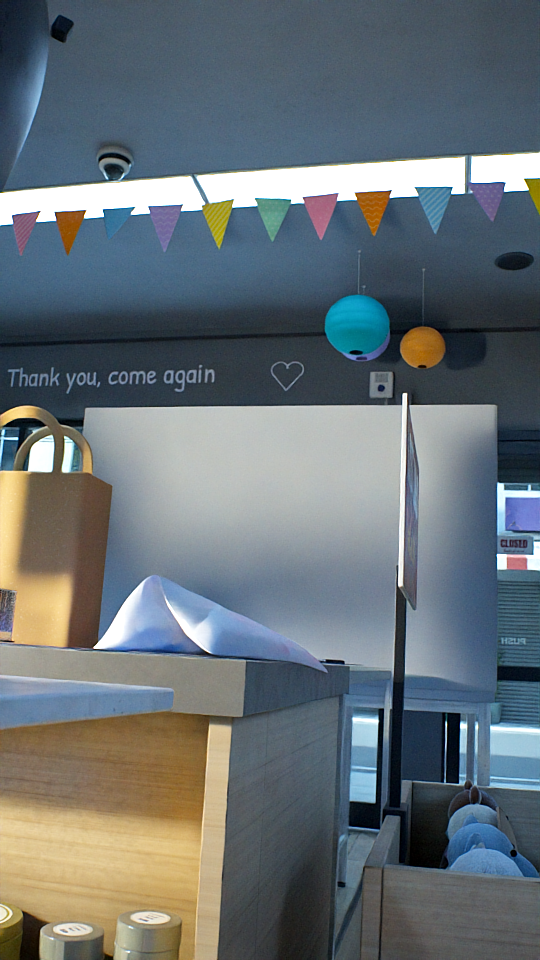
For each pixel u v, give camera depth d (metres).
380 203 3.235
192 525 2.619
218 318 5.233
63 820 0.731
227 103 3.170
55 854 0.726
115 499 2.693
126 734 0.736
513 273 4.398
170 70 3.000
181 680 0.611
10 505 1.152
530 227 3.927
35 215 3.486
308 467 2.583
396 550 2.470
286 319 5.187
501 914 0.632
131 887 0.705
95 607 1.171
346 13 2.677
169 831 0.709
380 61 2.890
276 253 4.348
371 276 4.542
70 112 3.270
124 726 0.738
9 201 3.947
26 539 1.135
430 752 4.528
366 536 2.497
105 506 1.203
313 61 2.912
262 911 0.709
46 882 0.722
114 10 2.717
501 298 4.705
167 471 2.677
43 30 0.433
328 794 1.096
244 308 5.060
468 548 2.427
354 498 2.531
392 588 2.447
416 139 3.321
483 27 2.694
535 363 4.881
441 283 4.570
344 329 4.037
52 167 3.663
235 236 4.195
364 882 0.659
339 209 3.884
